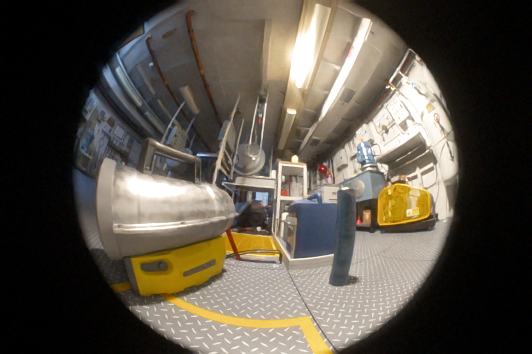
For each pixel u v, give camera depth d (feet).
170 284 0.425
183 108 6.054
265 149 11.269
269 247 2.757
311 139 7.757
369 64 1.899
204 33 1.860
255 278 1.143
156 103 5.012
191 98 5.137
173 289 0.431
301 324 0.316
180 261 0.620
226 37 2.318
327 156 9.967
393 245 1.191
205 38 2.128
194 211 0.878
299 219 1.794
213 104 5.791
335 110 4.915
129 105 3.649
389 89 2.393
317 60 3.028
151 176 0.661
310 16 1.112
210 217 1.043
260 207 7.936
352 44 1.678
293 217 2.110
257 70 4.075
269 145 10.521
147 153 0.661
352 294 0.513
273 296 0.765
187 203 0.840
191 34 1.583
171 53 2.209
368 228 3.957
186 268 0.621
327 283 0.891
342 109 4.715
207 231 1.010
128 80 1.914
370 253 1.371
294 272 1.329
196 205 0.925
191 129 8.449
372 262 1.005
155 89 3.906
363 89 3.804
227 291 0.768
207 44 2.460
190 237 0.813
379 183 3.579
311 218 1.756
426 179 1.303
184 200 0.825
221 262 1.093
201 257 0.833
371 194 3.443
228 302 0.590
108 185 0.228
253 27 1.973
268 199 17.827
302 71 3.487
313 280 1.034
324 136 7.196
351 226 0.997
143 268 0.304
